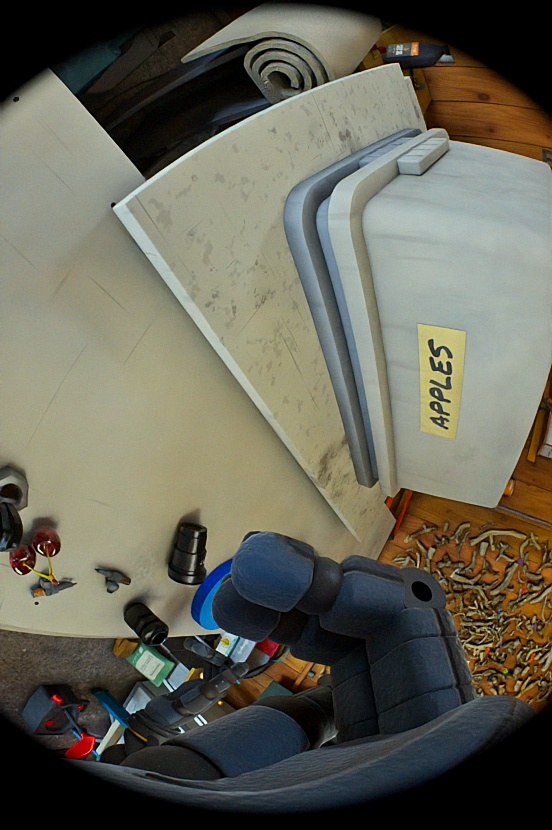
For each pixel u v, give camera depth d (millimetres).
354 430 489
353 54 398
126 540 324
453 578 1960
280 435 407
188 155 203
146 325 283
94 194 207
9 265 179
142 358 290
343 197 252
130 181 224
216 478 407
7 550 184
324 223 290
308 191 274
